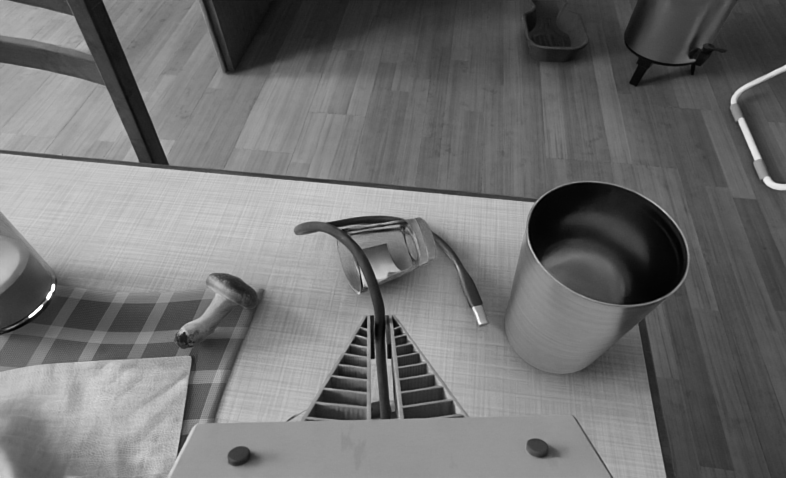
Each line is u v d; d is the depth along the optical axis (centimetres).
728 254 126.7
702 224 132.6
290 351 33.0
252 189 41.7
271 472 12.8
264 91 168.3
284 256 37.6
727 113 159.4
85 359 32.7
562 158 147.9
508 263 37.0
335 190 41.5
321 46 184.0
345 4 201.9
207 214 40.1
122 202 41.0
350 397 19.3
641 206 26.1
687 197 138.3
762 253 126.8
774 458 97.9
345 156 149.1
